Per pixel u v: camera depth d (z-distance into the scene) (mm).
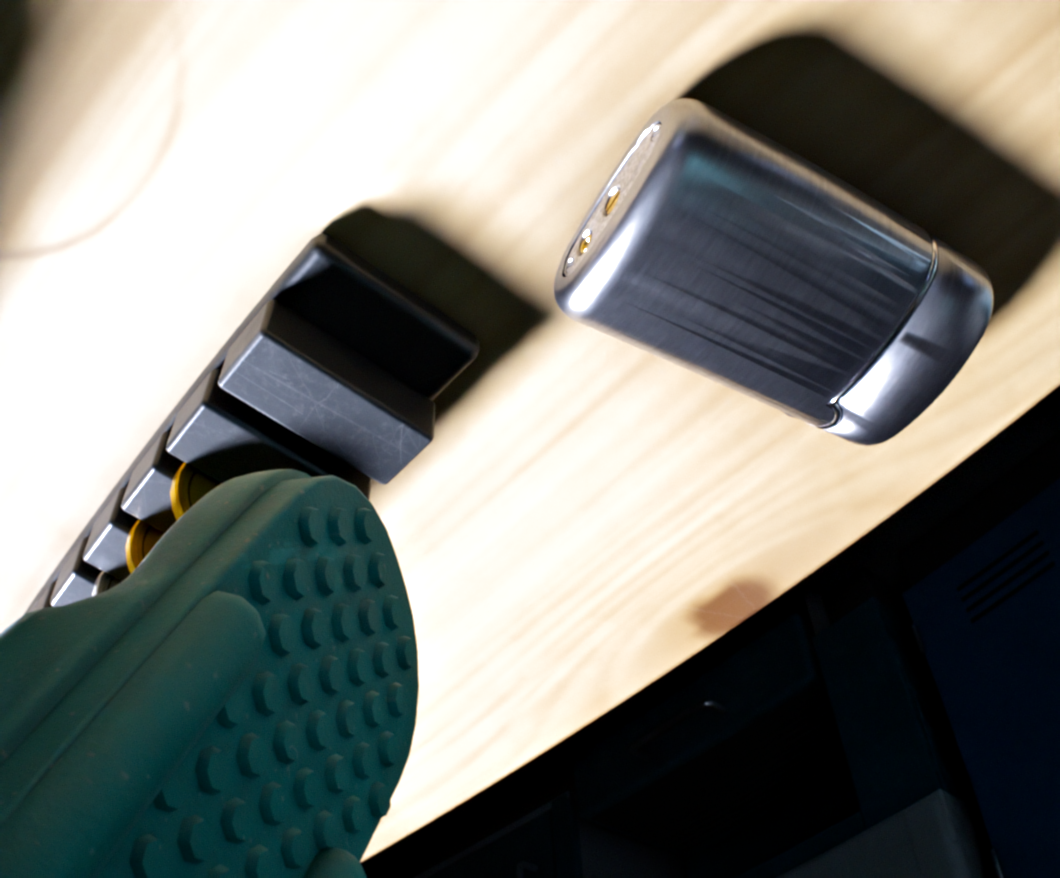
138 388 167
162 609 59
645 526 194
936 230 156
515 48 135
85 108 135
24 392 166
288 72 135
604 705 229
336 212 149
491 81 138
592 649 216
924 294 145
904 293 143
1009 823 1079
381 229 152
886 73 139
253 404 151
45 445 174
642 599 207
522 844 1711
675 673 1669
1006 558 1295
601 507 190
